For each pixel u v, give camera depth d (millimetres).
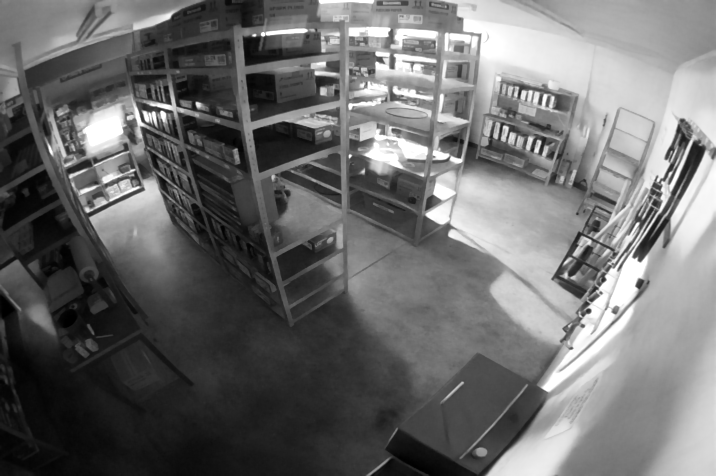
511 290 3017
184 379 2117
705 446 173
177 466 1645
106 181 3918
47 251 1719
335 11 2414
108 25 1604
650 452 294
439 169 3036
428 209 3244
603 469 384
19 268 3114
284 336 2639
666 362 502
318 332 2679
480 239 3608
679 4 361
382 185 3551
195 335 2599
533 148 4620
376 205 3763
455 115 4409
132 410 1956
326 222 2344
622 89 3174
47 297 1657
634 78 2922
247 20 1315
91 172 3886
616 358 890
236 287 3046
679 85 1849
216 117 1587
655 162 2585
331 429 2009
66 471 1318
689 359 403
